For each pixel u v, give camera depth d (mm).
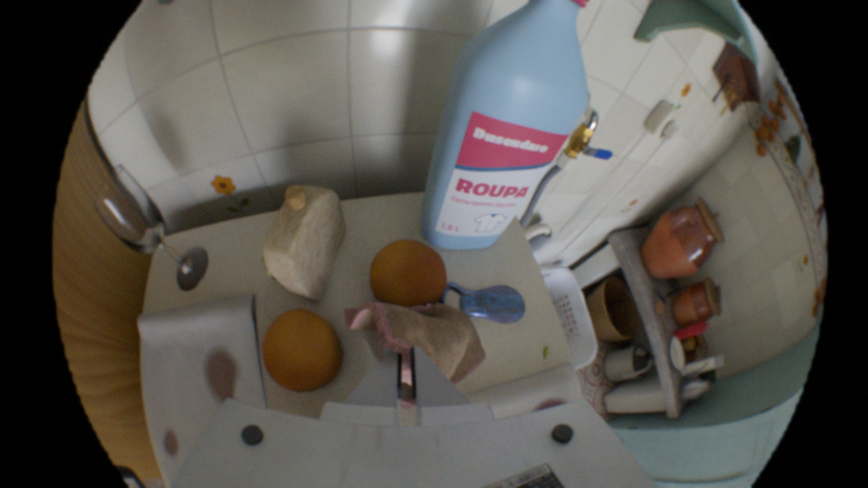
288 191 160
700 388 489
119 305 126
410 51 209
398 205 315
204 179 244
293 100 216
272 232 157
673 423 553
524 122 141
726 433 249
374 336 232
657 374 870
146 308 159
